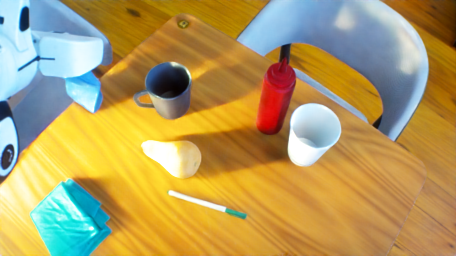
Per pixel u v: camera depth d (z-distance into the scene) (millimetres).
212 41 862
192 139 739
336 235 649
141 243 639
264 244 642
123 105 775
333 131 656
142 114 765
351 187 694
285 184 697
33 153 718
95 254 626
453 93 1722
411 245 1354
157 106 717
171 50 847
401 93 882
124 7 1954
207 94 790
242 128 753
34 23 1001
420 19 1978
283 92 611
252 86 802
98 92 725
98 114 764
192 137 741
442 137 1595
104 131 745
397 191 689
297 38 1062
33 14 978
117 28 1877
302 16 1003
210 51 847
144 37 1846
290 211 672
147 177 700
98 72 1739
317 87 1151
